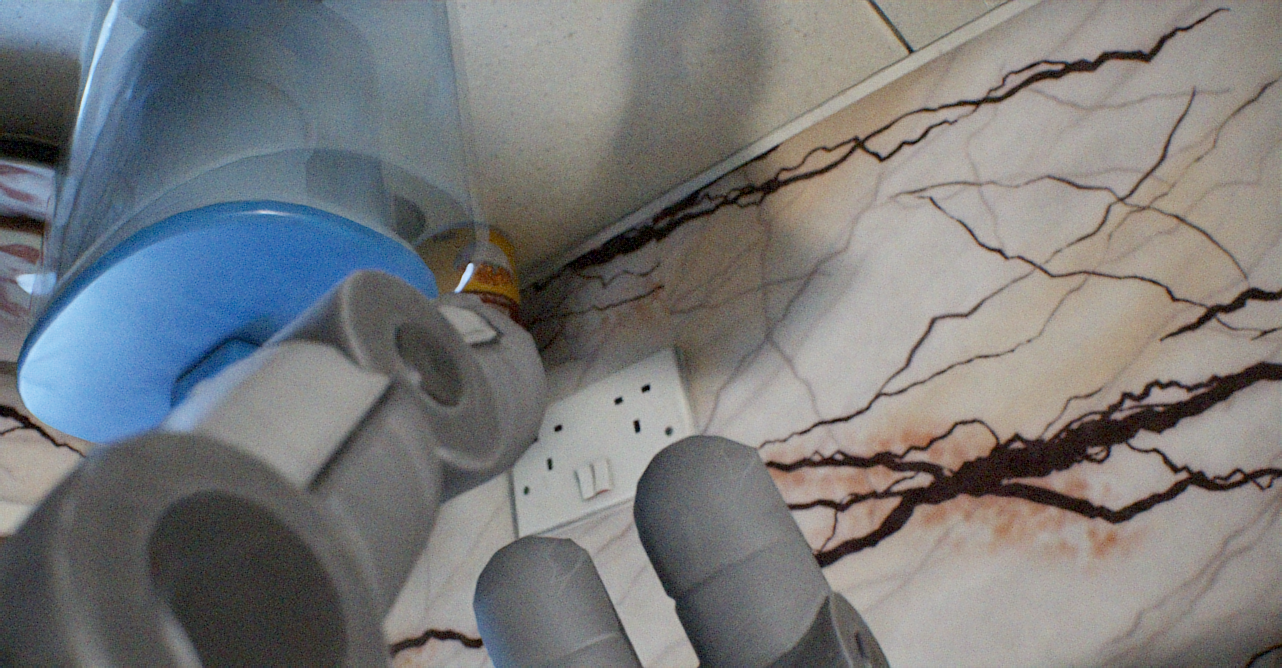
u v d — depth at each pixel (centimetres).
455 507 74.7
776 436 57.4
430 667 72.7
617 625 11.0
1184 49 45.0
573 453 66.5
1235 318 41.4
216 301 27.7
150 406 32.8
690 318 63.6
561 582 10.9
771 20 52.7
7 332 66.1
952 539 48.9
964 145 52.9
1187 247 43.5
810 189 59.4
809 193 59.4
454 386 7.7
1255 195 41.5
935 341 51.8
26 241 58.8
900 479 51.5
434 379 7.5
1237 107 42.7
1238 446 40.2
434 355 7.8
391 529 6.1
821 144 59.6
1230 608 39.1
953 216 52.6
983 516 48.0
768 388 58.5
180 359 30.2
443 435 7.3
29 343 28.6
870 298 55.1
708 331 62.4
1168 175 44.7
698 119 60.0
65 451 74.2
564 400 68.2
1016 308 49.1
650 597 60.8
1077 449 45.5
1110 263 46.1
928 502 50.2
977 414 49.4
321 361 6.7
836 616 9.5
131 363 30.1
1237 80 42.9
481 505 72.8
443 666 71.8
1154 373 43.6
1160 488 42.4
